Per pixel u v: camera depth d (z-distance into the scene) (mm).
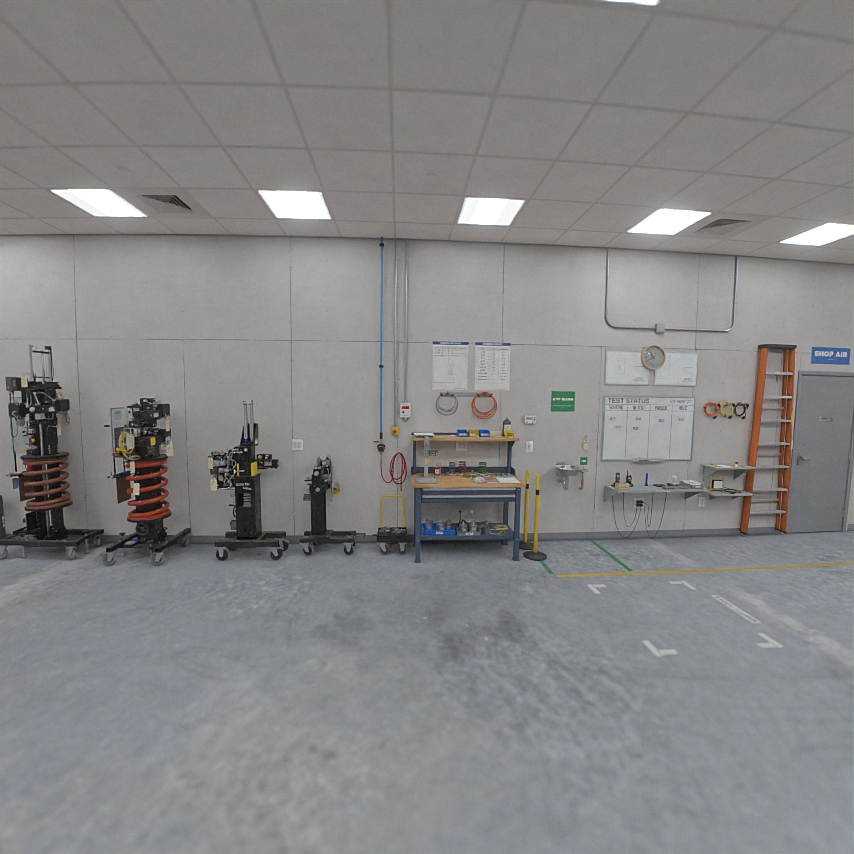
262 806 1649
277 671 2512
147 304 4378
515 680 2460
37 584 3518
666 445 4874
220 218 3936
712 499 4986
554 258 4615
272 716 2147
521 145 2736
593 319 4701
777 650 2704
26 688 2251
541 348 4692
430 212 3813
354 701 2274
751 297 4801
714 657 2652
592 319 4701
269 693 2319
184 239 4346
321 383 4569
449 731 2071
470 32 1844
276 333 4492
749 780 1751
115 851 1434
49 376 4185
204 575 3825
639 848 1486
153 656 2610
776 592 3537
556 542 4825
